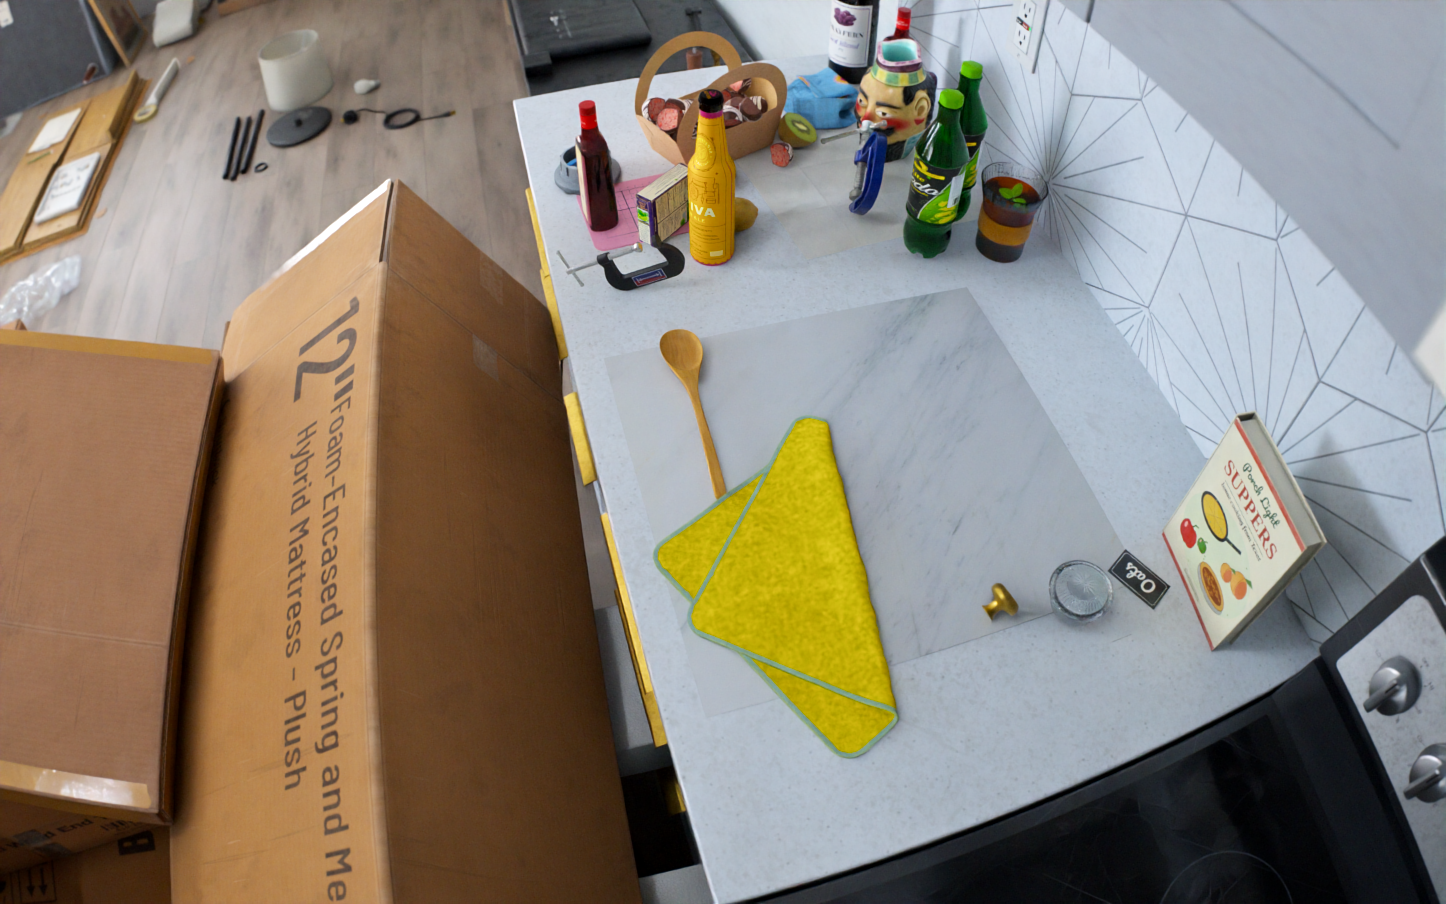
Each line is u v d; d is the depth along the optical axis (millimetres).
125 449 938
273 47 3080
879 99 1137
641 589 820
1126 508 862
